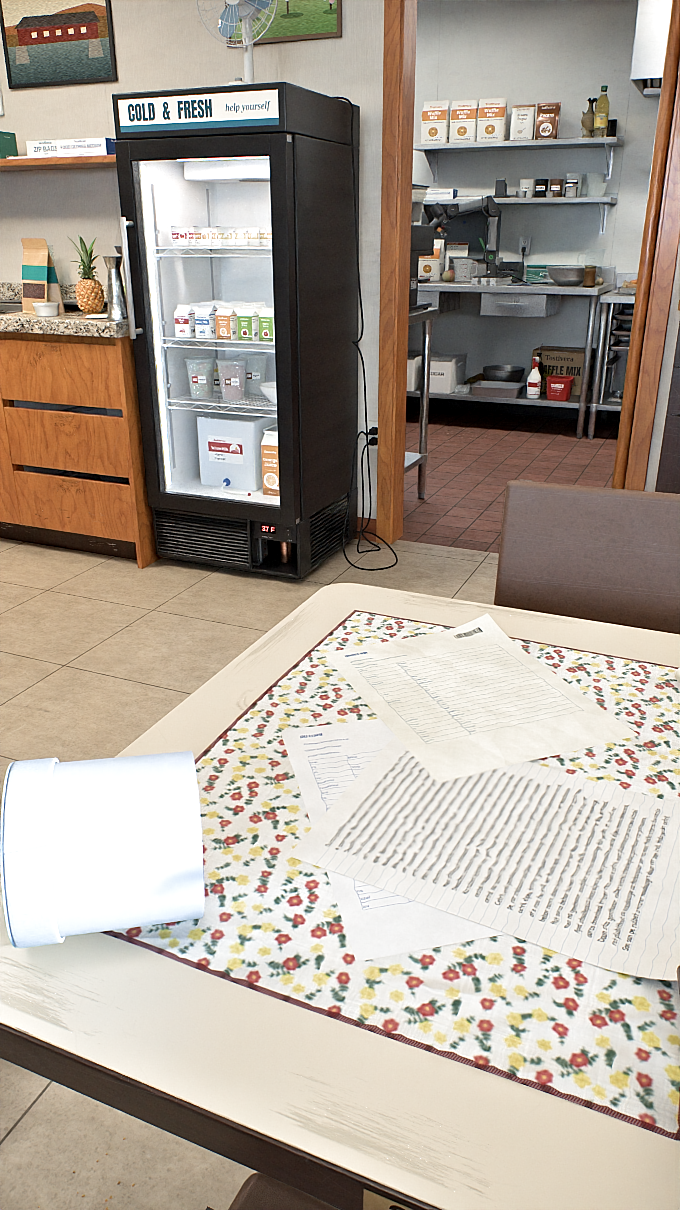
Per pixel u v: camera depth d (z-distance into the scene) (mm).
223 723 853
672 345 2951
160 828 548
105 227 3636
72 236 3713
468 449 5246
